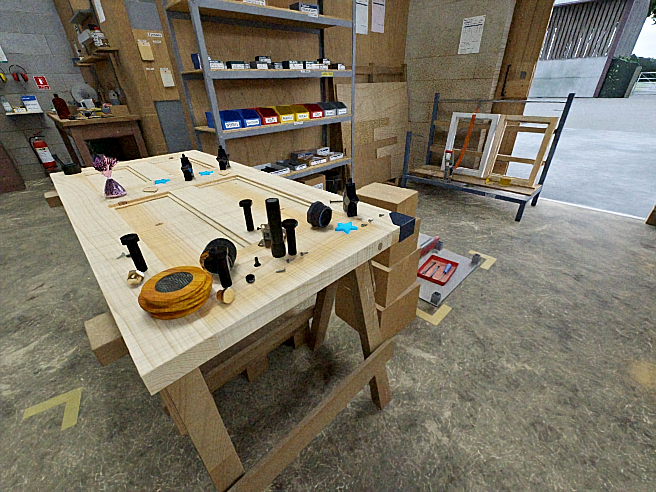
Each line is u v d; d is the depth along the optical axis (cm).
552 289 173.1
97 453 101.9
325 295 111.4
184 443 104.0
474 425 106.6
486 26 273.5
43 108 405.4
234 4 162.0
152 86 278.9
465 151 311.0
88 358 138.1
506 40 276.3
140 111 279.3
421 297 168.3
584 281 179.0
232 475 70.2
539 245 218.6
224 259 51.7
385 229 74.0
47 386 125.6
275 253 62.7
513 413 110.0
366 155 313.4
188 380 60.3
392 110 332.0
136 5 252.8
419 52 324.8
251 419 110.8
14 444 105.3
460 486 90.7
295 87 250.7
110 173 99.7
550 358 130.9
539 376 123.2
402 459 97.7
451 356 133.4
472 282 181.2
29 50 379.3
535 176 263.2
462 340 141.3
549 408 111.3
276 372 128.5
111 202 97.5
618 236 227.2
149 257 65.0
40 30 380.1
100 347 48.6
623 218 255.2
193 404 61.6
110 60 284.6
